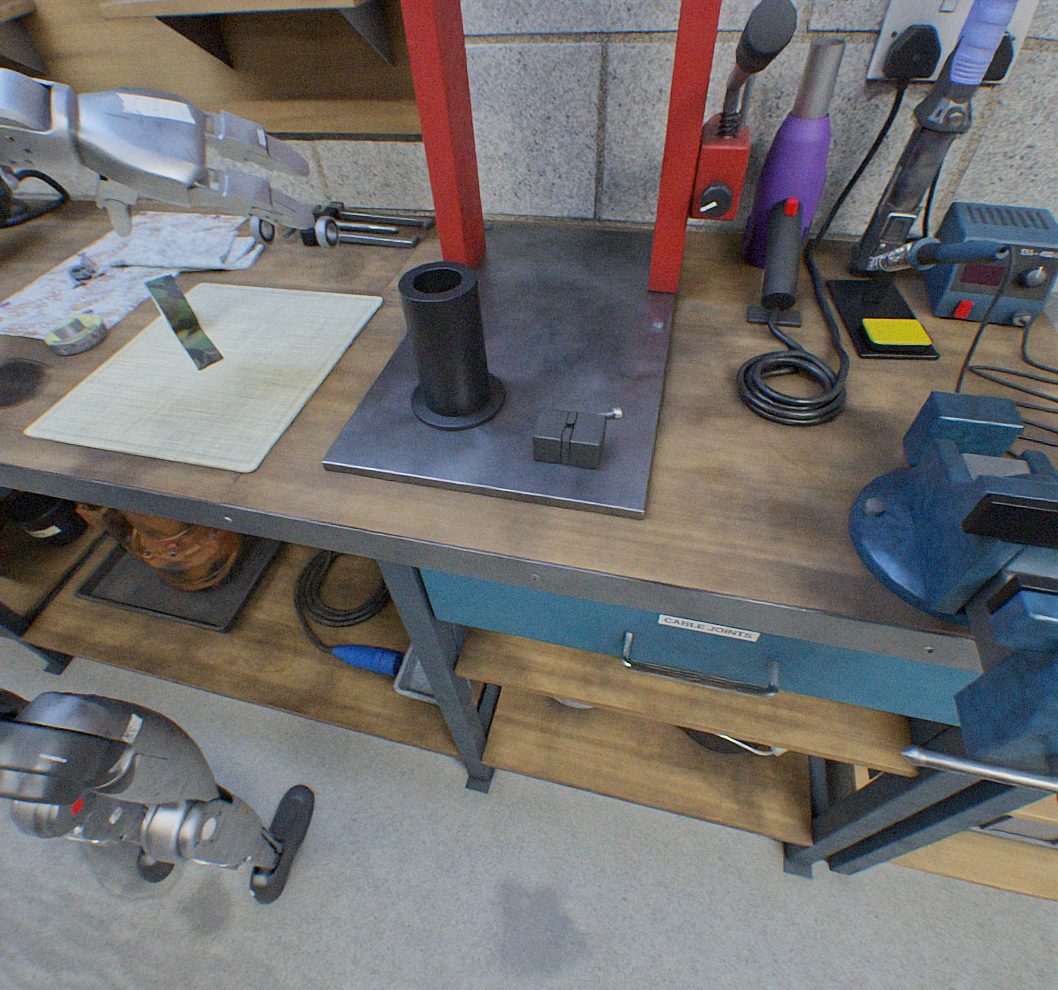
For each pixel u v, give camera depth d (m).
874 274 0.642
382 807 1.167
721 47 0.666
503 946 1.007
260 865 1.028
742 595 0.430
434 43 0.558
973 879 0.903
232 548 1.337
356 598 1.317
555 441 0.493
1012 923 0.981
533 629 0.624
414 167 0.863
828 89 0.601
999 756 0.310
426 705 1.143
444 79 0.581
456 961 0.997
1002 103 0.640
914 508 0.436
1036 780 0.286
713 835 1.101
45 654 1.364
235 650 1.246
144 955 1.024
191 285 0.804
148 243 0.871
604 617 0.567
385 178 0.887
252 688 1.186
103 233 0.944
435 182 0.661
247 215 0.491
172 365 0.666
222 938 1.036
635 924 1.017
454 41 0.590
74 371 0.679
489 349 0.636
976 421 0.429
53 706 0.607
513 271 0.750
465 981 0.978
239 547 1.365
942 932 0.981
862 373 0.593
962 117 0.561
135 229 0.942
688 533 0.470
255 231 0.761
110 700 0.656
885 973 0.951
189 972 1.005
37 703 0.611
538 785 1.179
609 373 0.596
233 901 1.073
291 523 0.513
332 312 0.722
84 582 1.340
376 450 0.539
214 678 1.205
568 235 0.810
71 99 0.407
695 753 1.054
